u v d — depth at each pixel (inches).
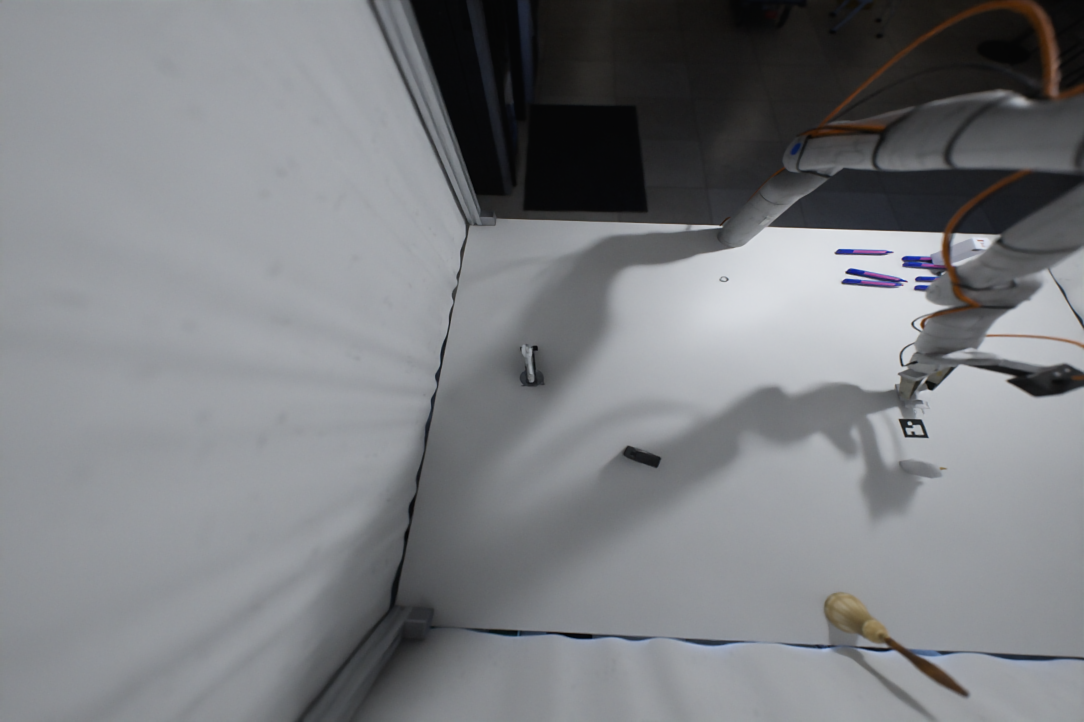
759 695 16.90
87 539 6.84
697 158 83.88
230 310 9.62
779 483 24.01
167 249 7.83
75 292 6.49
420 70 17.85
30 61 5.66
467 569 22.00
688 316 29.06
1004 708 16.77
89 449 6.80
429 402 25.87
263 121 10.14
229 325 9.63
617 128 87.55
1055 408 26.10
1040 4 111.24
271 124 10.40
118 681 7.39
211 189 8.72
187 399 8.54
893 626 20.91
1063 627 20.91
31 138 5.81
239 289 9.67
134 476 7.63
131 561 7.55
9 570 5.85
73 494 6.66
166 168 7.71
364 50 14.85
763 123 88.84
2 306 5.54
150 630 8.06
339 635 15.97
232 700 10.38
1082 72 97.48
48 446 6.22
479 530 22.85
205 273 8.70
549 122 88.37
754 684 17.57
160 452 8.10
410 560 22.18
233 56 9.13
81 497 6.79
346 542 15.85
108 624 7.31
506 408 26.00
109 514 7.22
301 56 11.52
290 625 12.63
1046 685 18.25
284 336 11.63
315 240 12.44
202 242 8.69
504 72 55.30
